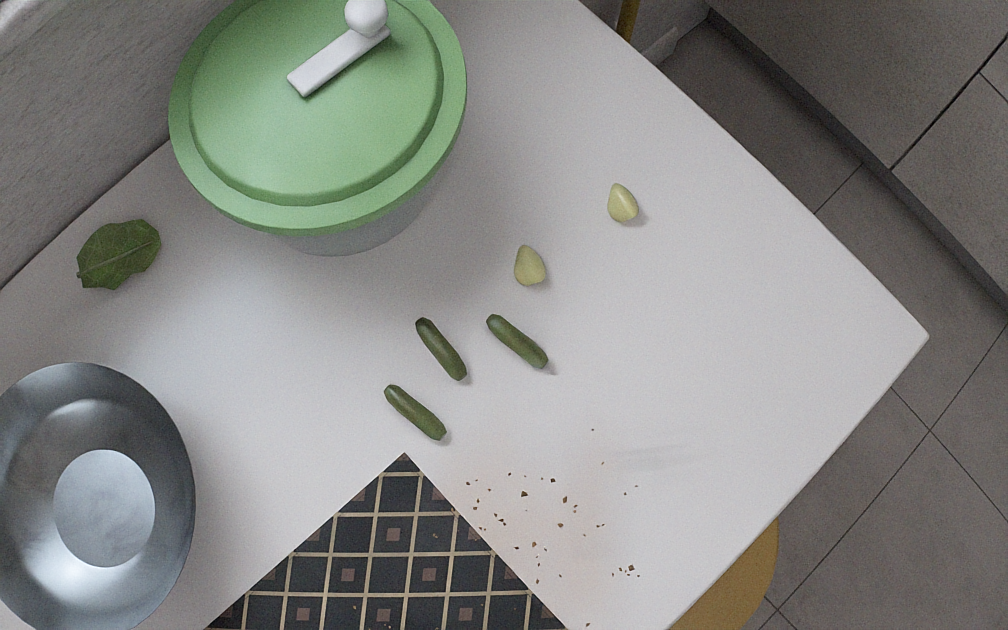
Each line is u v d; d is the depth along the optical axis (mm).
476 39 773
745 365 687
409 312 693
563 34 778
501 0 788
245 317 688
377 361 680
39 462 627
